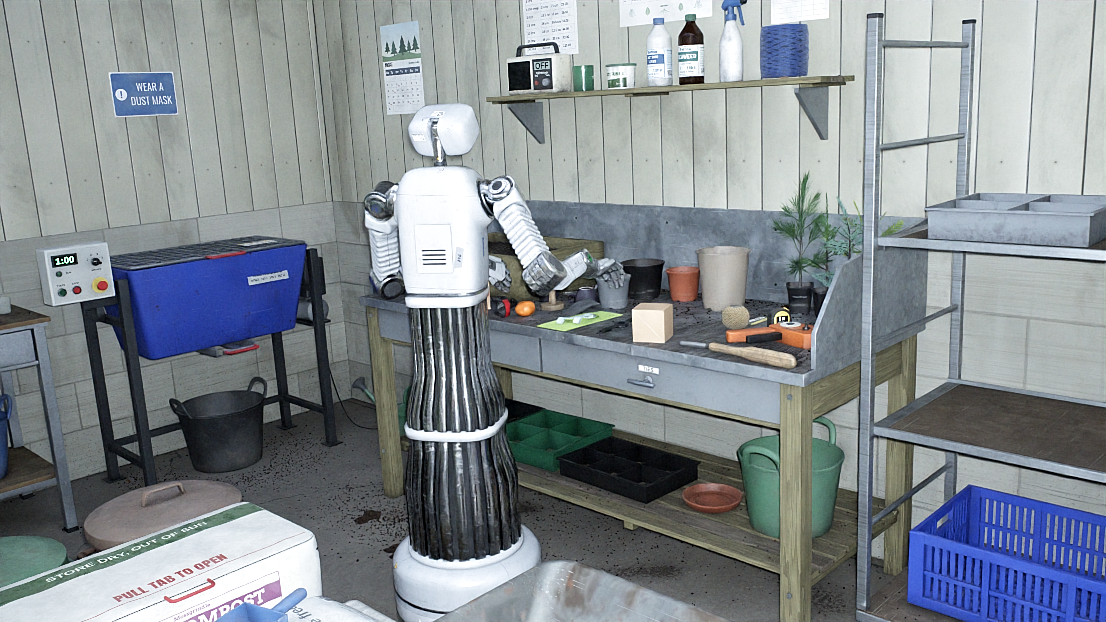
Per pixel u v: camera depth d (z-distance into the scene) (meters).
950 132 2.833
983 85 2.743
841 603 2.994
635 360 2.903
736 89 3.313
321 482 4.203
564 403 4.218
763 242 3.332
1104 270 2.613
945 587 2.519
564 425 3.853
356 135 4.935
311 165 5.087
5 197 4.051
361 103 4.853
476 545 2.827
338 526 3.744
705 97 3.408
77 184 4.252
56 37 4.123
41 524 3.908
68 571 2.211
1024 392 2.721
